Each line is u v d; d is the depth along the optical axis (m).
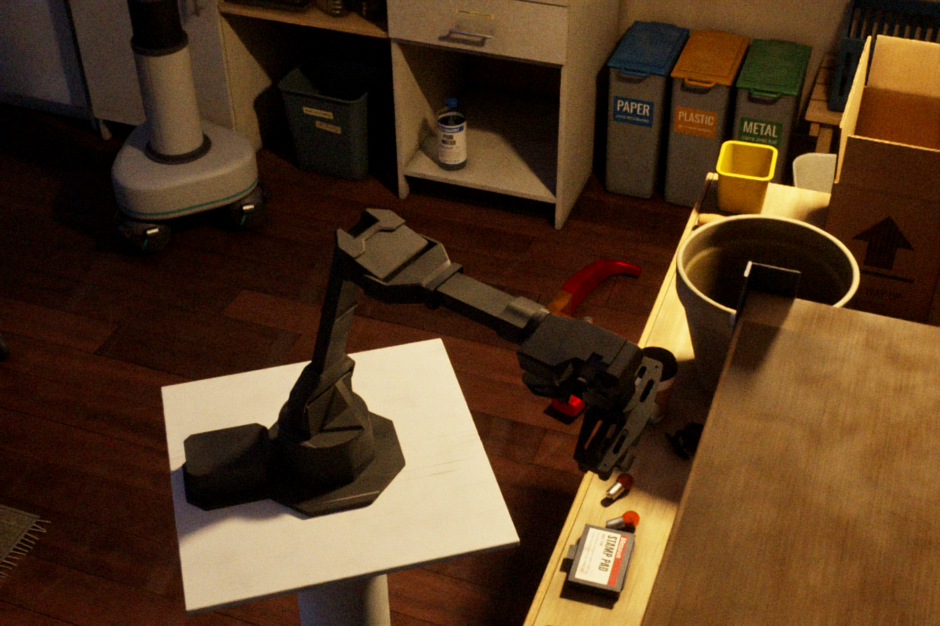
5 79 4.237
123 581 2.741
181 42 3.424
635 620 1.542
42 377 3.269
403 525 1.672
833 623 0.631
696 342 1.789
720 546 0.671
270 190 3.741
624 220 3.806
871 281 1.943
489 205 3.857
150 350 3.350
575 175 3.804
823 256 1.819
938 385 0.769
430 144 3.954
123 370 3.288
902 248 1.890
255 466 1.689
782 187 2.295
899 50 2.052
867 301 1.967
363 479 1.726
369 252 1.439
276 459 1.758
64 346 3.368
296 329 3.414
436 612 2.668
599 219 3.811
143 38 3.381
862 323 0.817
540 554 2.789
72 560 2.788
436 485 1.729
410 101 3.779
